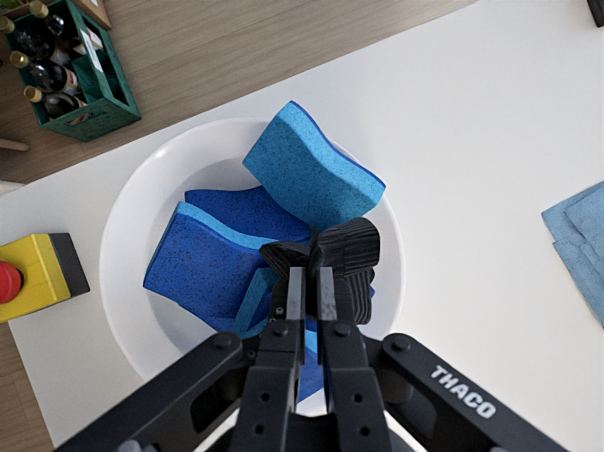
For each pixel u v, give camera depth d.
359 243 0.174
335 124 0.388
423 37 0.381
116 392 0.410
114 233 0.328
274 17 1.161
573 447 0.379
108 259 0.328
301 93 0.390
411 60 0.382
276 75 1.164
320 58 1.154
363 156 0.387
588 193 0.372
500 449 0.089
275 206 0.333
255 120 0.314
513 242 0.379
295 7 1.156
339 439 0.087
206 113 0.397
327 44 1.152
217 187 0.368
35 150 1.220
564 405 0.379
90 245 0.408
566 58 0.372
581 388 0.377
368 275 0.217
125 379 0.409
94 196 0.407
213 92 1.178
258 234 0.316
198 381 0.108
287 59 1.161
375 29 1.141
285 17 1.158
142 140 0.402
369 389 0.099
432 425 0.116
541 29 0.373
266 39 1.164
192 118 0.398
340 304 0.146
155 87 1.190
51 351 0.414
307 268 0.160
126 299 0.335
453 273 0.384
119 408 0.101
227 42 1.172
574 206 0.371
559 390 0.379
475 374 0.384
